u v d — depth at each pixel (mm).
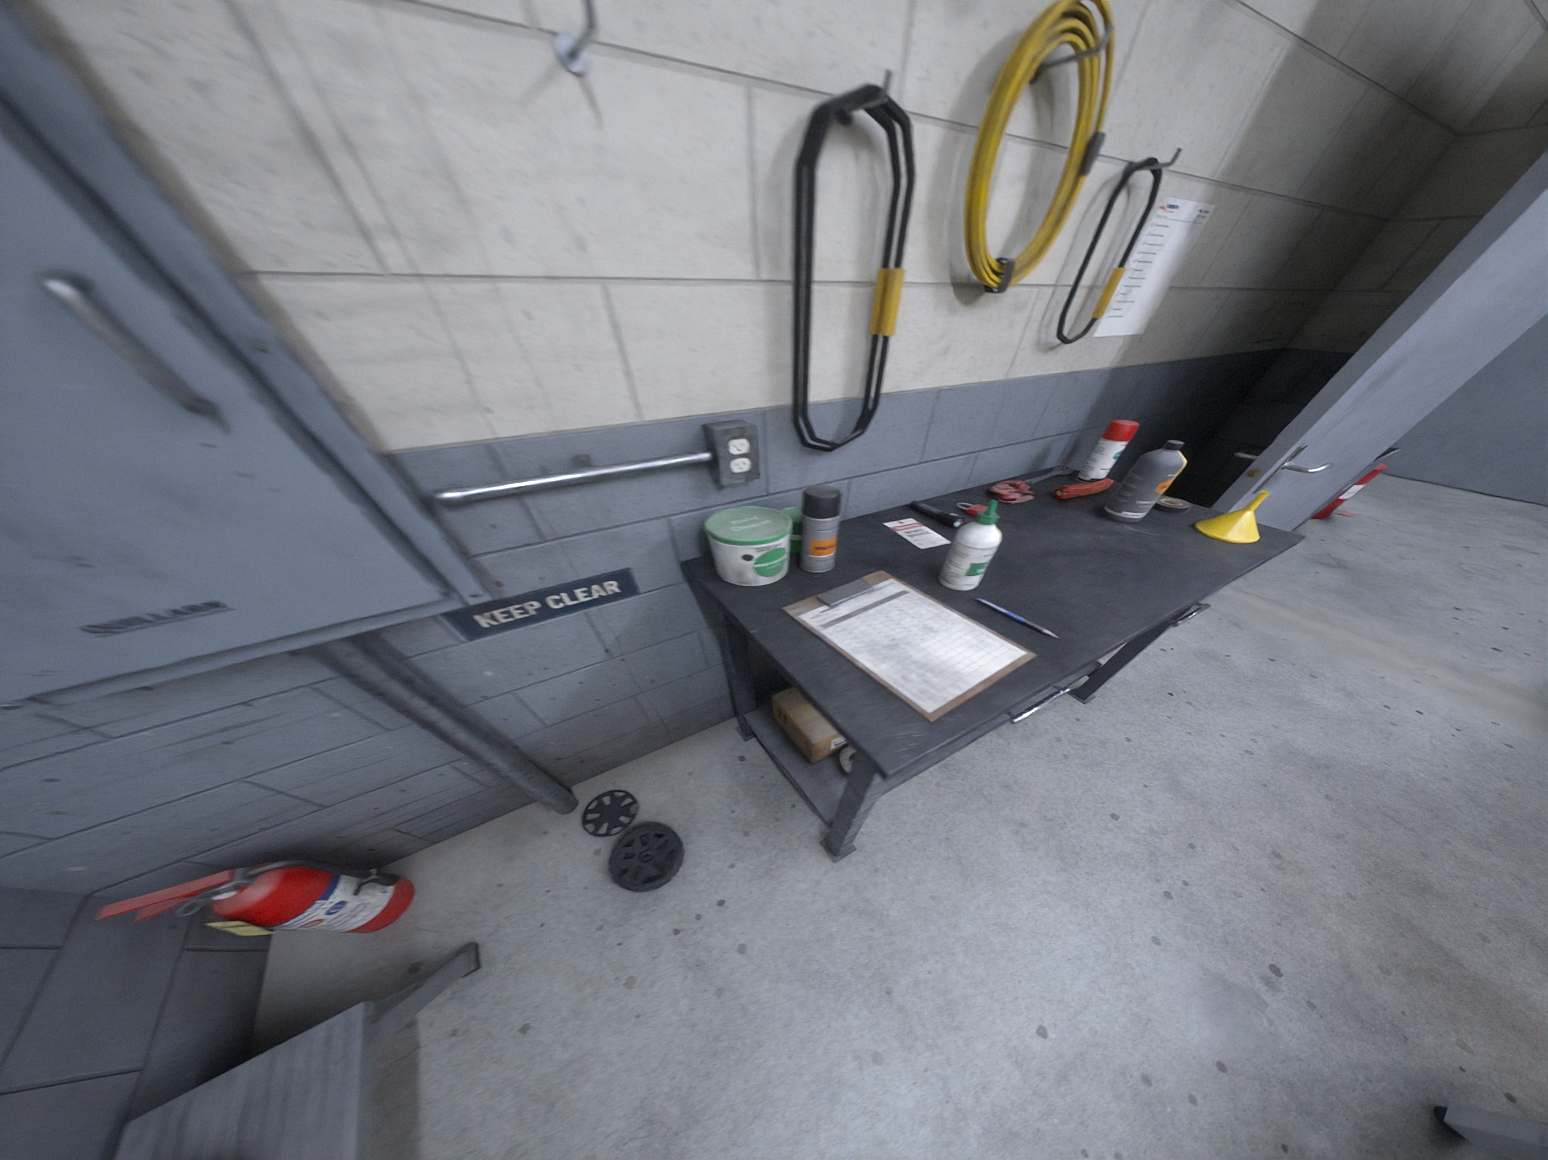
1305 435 973
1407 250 1327
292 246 393
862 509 1053
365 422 500
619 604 883
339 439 408
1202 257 1020
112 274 274
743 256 569
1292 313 1441
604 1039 862
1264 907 1061
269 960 954
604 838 1171
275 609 448
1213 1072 837
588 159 444
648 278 536
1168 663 1742
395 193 400
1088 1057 851
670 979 937
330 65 343
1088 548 920
